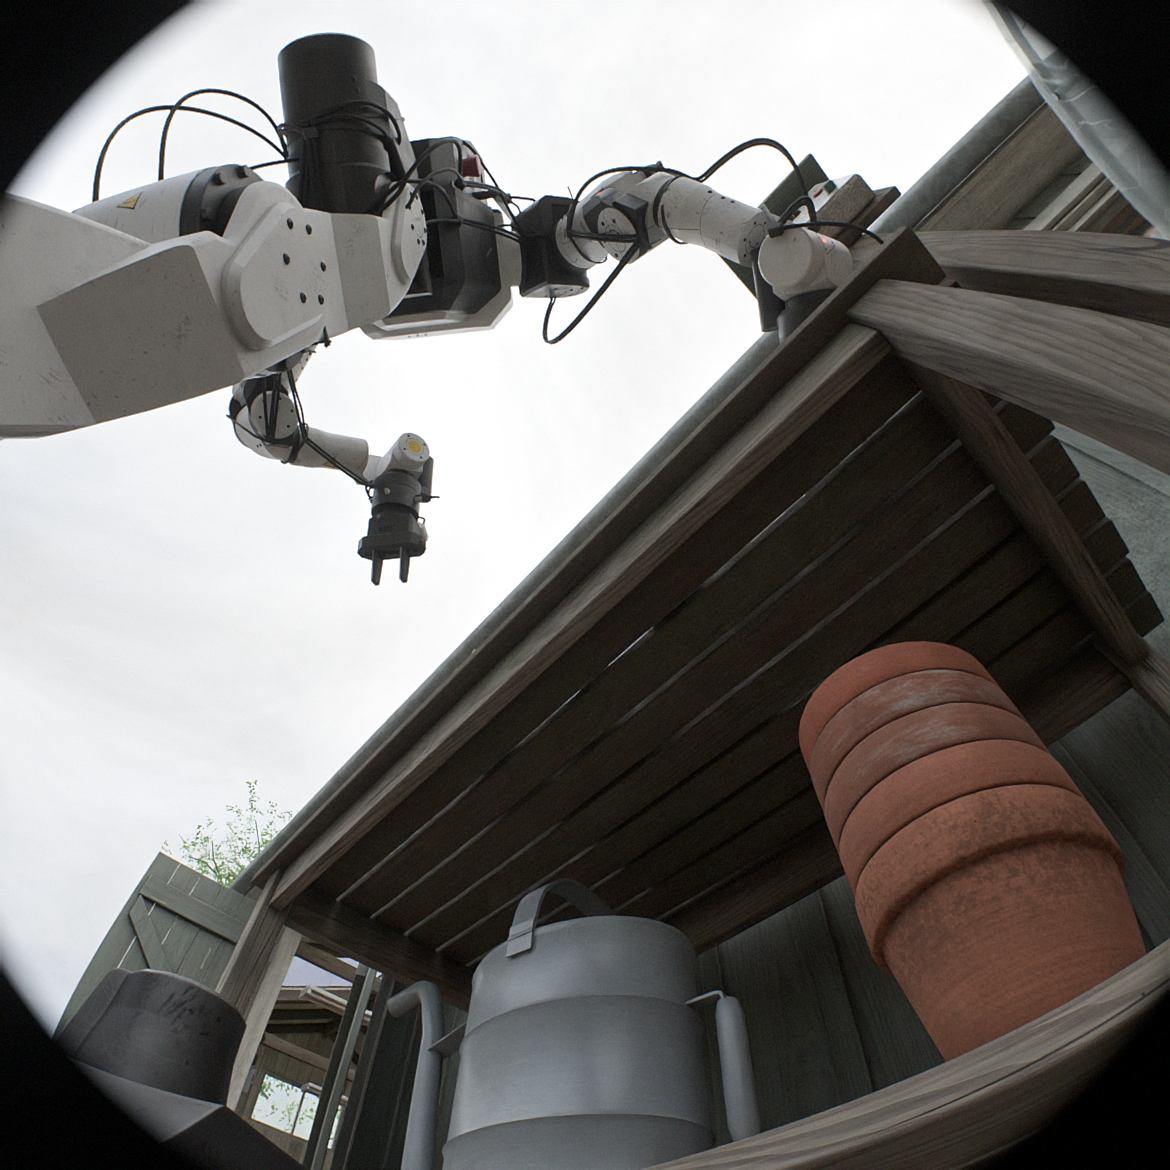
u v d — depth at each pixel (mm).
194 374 315
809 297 652
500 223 954
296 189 625
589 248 893
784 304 701
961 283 555
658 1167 220
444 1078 1272
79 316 253
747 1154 199
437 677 2616
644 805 858
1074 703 689
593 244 878
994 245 500
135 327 279
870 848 337
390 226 621
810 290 650
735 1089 461
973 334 352
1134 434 240
